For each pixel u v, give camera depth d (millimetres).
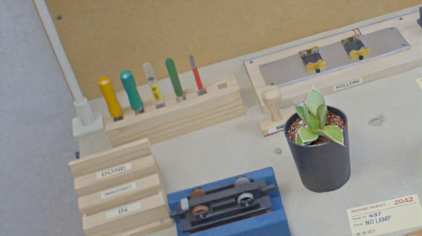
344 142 1085
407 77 1319
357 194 1112
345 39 1360
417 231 1047
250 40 1405
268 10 1385
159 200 1079
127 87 1184
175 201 1053
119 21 1291
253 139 1228
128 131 1210
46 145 1399
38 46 1291
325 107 1072
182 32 1346
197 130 1259
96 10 1266
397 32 1385
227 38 1385
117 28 1297
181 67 1383
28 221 1473
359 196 1108
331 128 1074
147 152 1124
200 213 1006
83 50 1295
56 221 1497
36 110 1354
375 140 1200
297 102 1286
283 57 1367
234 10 1360
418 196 1098
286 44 1432
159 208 1074
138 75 1360
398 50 1342
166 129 1235
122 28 1300
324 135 1055
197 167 1188
